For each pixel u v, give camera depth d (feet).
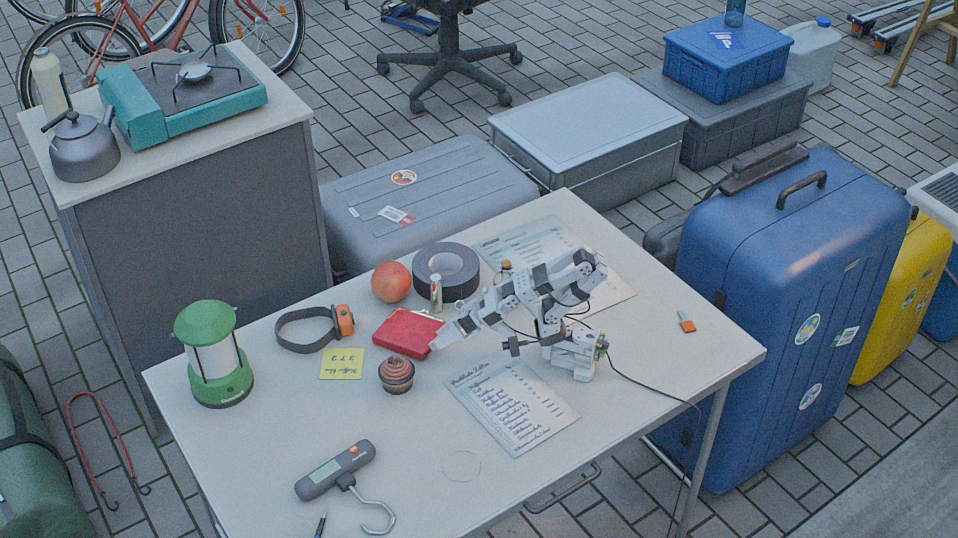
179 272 6.987
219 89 6.694
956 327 8.430
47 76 6.394
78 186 6.154
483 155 9.522
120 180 6.198
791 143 6.395
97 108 6.943
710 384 5.228
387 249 8.431
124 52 12.808
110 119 6.405
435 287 5.519
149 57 11.178
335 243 8.850
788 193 6.004
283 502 4.625
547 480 4.733
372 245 8.429
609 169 9.802
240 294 7.488
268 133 6.755
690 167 10.818
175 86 6.521
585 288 4.895
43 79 6.400
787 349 6.165
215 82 6.775
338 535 4.481
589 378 5.228
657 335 5.521
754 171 6.330
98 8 11.931
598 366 5.334
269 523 4.529
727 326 5.576
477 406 5.101
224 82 6.772
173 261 6.895
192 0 11.312
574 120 10.011
